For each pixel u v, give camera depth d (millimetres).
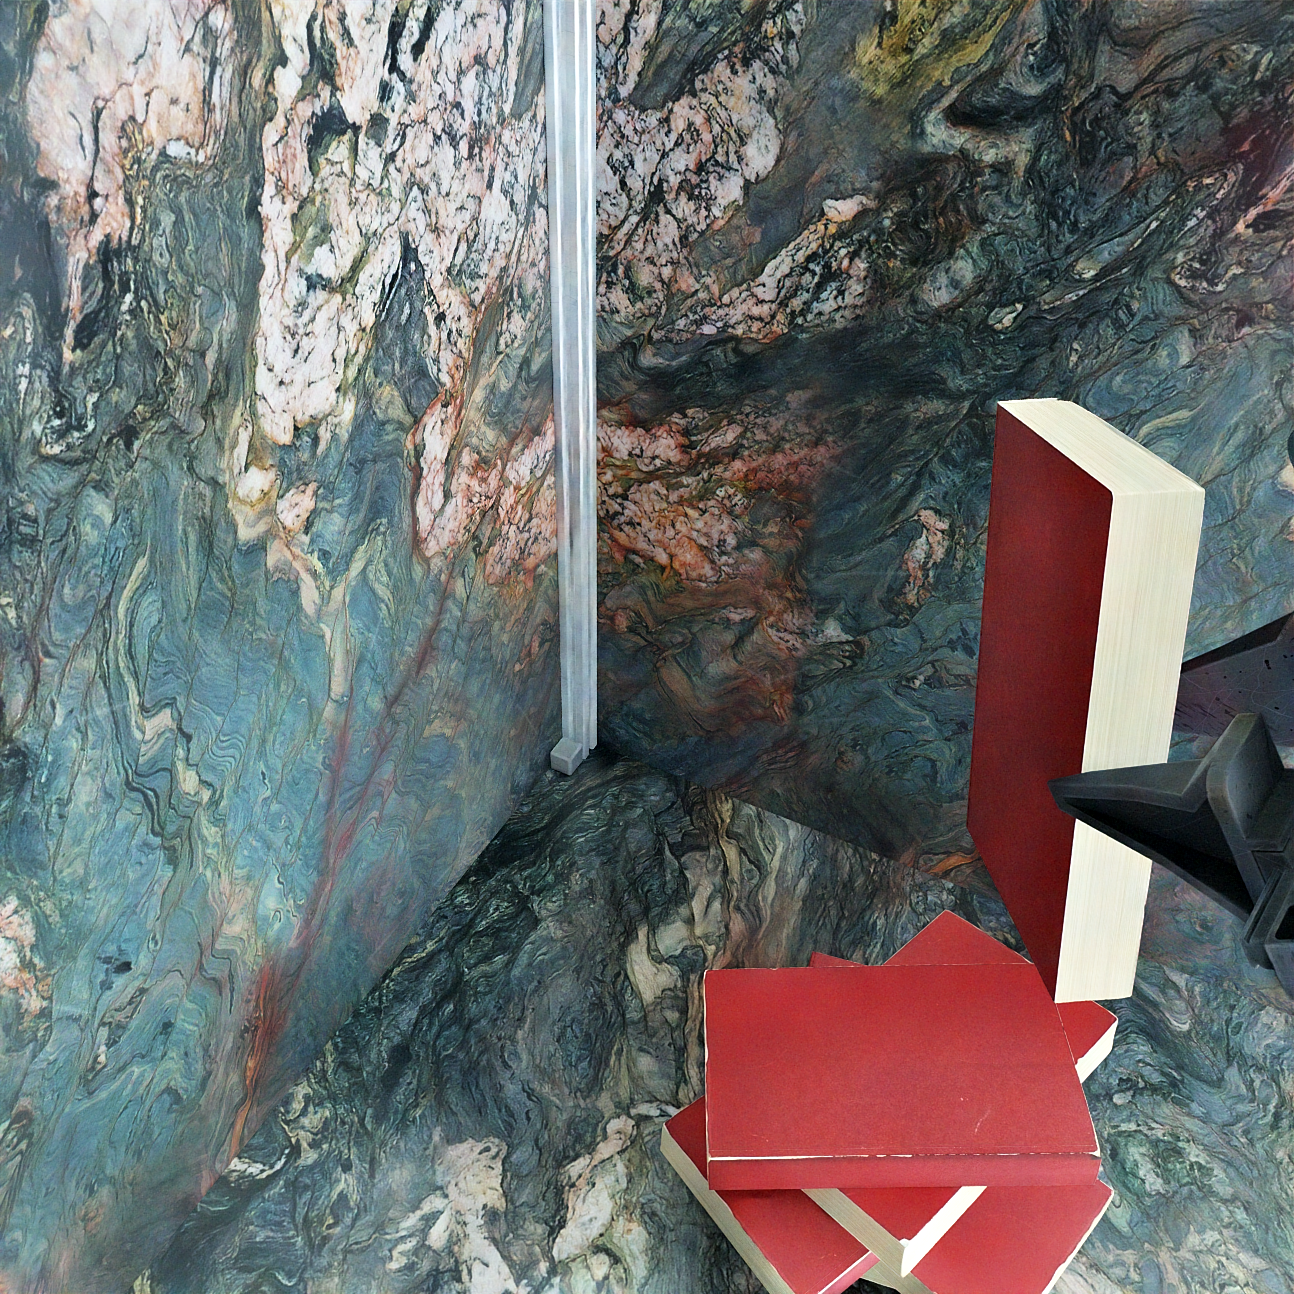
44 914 490
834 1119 569
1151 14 500
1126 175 539
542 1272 644
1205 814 333
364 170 520
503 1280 640
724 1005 626
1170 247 547
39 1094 522
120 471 452
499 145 603
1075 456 367
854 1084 583
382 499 610
